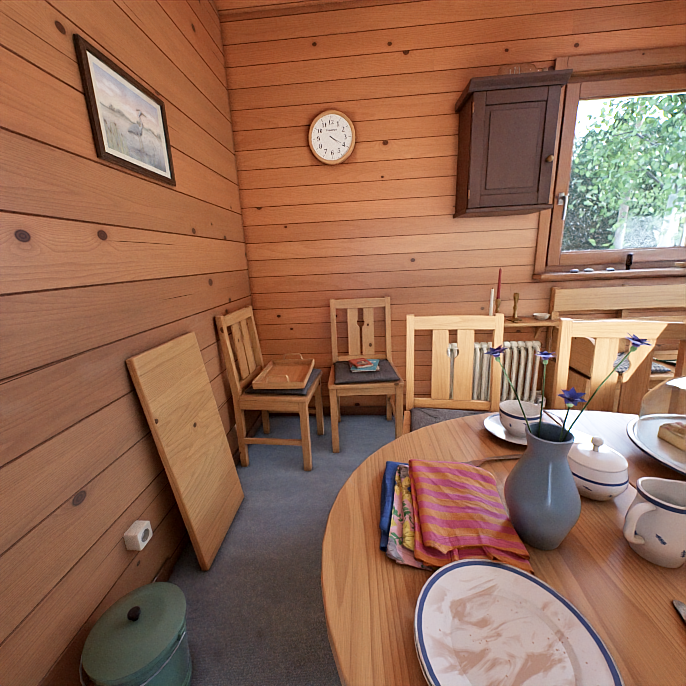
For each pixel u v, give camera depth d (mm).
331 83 1890
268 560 1271
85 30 920
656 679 318
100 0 978
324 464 1850
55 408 799
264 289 2225
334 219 2079
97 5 966
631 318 2046
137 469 1080
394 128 1927
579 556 448
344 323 2248
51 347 794
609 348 1169
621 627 362
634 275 1942
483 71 1826
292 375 1886
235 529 1427
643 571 423
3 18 705
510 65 1810
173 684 830
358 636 366
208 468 1346
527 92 1631
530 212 1890
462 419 832
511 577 403
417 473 572
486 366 2188
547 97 1633
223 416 1750
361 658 346
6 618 679
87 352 897
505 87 1631
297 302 2232
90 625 882
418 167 1971
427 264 2111
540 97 1633
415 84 1863
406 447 722
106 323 967
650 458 645
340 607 397
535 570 432
